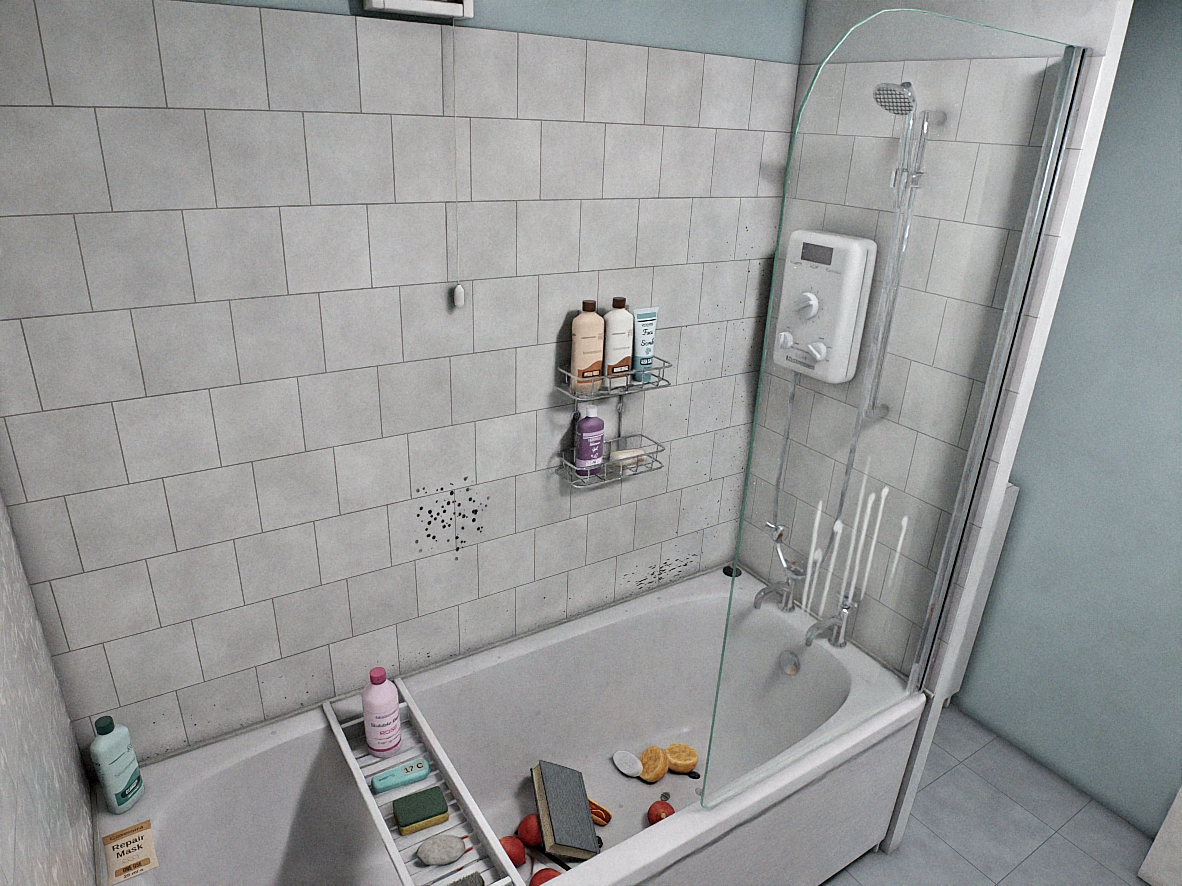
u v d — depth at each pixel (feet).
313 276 4.411
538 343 5.415
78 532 4.190
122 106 3.623
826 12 5.534
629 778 6.721
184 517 4.487
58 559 4.180
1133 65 5.810
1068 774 7.320
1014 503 7.246
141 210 3.823
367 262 4.554
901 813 6.344
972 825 6.838
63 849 3.448
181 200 3.906
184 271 4.032
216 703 5.024
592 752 6.840
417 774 4.980
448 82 4.435
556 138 4.934
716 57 5.377
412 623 5.676
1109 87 4.202
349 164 4.299
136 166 3.744
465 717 6.000
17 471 3.921
